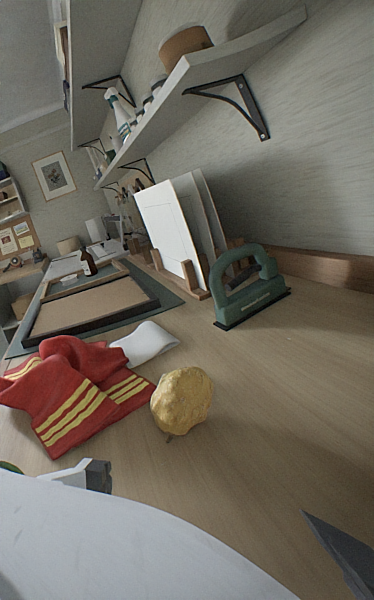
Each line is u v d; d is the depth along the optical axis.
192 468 0.166
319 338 0.230
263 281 0.335
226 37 0.340
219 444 0.174
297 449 0.157
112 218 1.421
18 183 2.612
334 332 0.231
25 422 0.318
